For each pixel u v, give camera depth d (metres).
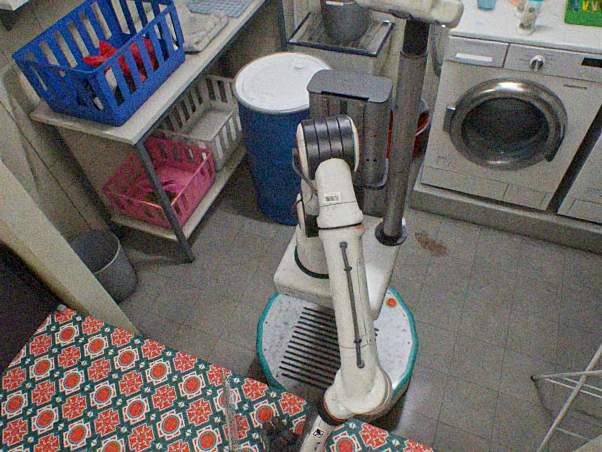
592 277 2.129
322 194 0.731
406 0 0.695
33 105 1.862
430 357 1.955
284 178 2.184
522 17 1.607
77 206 2.221
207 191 2.445
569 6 1.730
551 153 1.830
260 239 2.427
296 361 1.719
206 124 2.810
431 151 2.177
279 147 2.032
